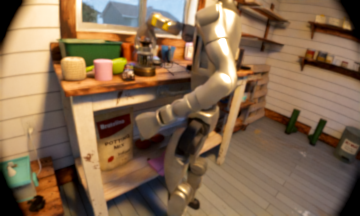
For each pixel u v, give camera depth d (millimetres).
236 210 1088
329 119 1994
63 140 999
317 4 1827
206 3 1339
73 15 780
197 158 932
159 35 1177
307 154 1789
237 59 1025
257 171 1470
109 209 985
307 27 1992
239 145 1826
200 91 454
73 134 961
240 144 1846
